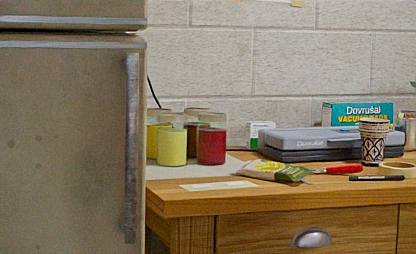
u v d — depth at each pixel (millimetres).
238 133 2334
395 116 2507
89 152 1436
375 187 1792
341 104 2323
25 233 1418
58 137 1413
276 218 1736
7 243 1410
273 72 2343
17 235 1414
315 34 2371
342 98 2434
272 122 2265
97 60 1416
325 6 2369
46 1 1372
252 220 1717
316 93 2400
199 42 2252
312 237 1749
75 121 1419
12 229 1409
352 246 1813
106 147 1445
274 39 2329
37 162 1407
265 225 1730
